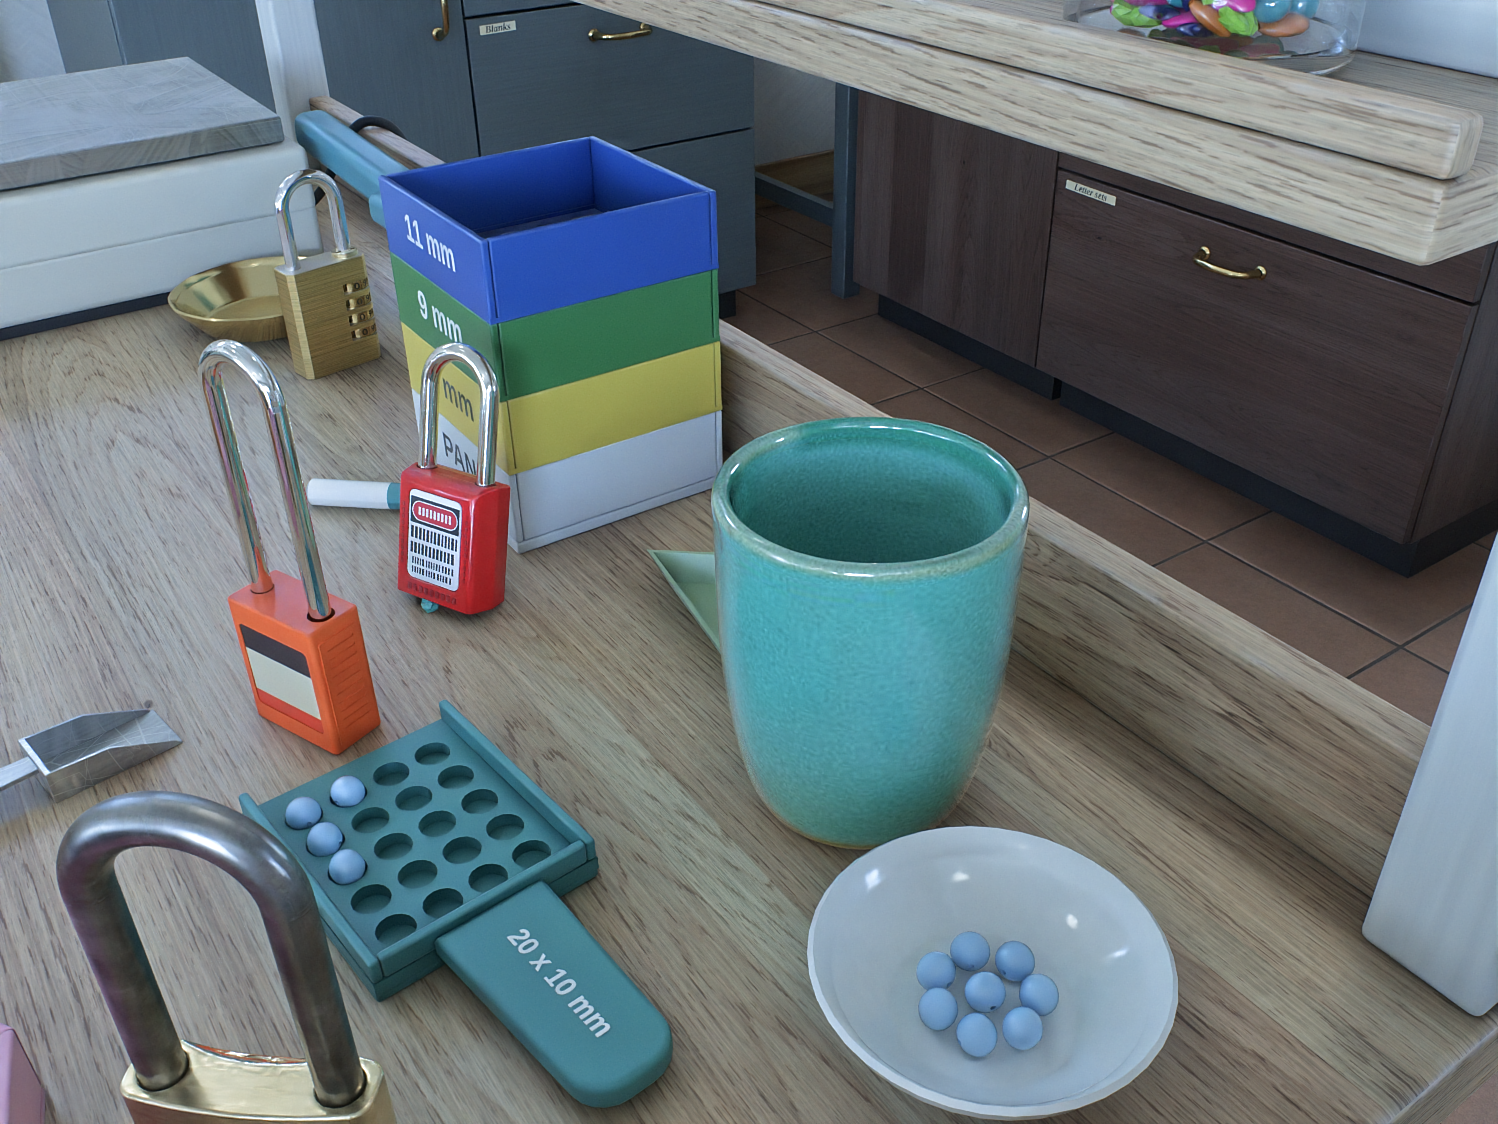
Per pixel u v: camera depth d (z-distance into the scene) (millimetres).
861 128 2521
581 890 356
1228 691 369
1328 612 1850
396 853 364
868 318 2753
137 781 394
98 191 668
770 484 365
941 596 310
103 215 674
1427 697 1689
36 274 669
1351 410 1837
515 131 2247
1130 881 357
